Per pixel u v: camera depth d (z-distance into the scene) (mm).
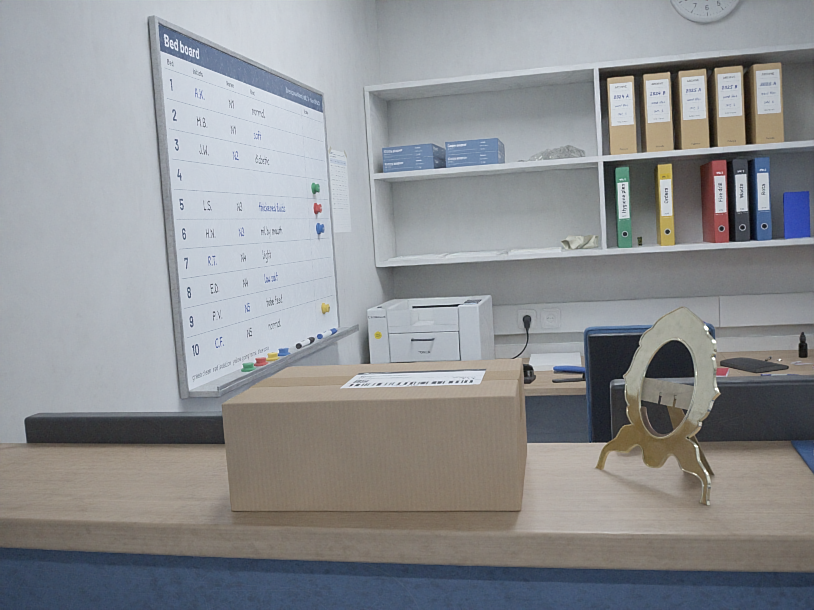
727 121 3087
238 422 725
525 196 3571
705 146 3114
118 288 1584
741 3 3296
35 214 1353
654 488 724
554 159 3227
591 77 3356
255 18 2298
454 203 3643
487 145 3282
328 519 701
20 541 750
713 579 642
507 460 686
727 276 3417
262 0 2353
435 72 3603
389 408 700
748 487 709
